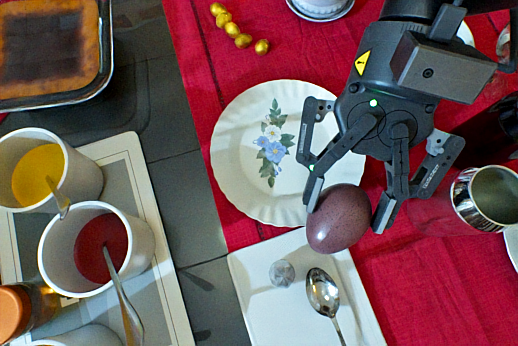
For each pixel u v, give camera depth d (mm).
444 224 299
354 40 433
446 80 152
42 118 409
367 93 236
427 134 238
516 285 347
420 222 338
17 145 318
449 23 152
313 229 274
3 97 350
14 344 328
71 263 308
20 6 383
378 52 212
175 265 360
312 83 415
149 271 348
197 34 435
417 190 252
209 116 401
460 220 273
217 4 428
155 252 353
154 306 338
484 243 359
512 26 223
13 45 372
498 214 298
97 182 357
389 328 335
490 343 330
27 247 354
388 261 354
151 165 393
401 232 362
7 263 350
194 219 374
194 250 365
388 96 233
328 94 388
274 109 397
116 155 384
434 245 358
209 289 353
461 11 148
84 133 404
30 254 352
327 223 266
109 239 320
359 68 226
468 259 354
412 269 351
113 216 327
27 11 383
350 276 342
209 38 433
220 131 375
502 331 334
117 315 336
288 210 355
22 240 357
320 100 249
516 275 350
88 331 301
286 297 336
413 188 256
